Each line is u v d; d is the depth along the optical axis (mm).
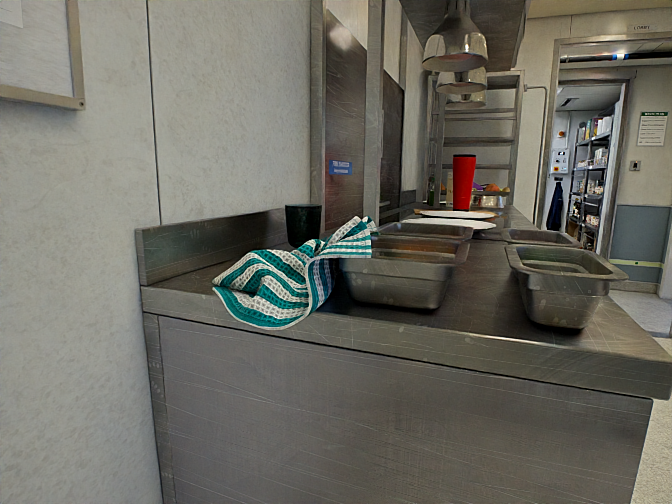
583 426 361
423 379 410
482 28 1331
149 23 512
